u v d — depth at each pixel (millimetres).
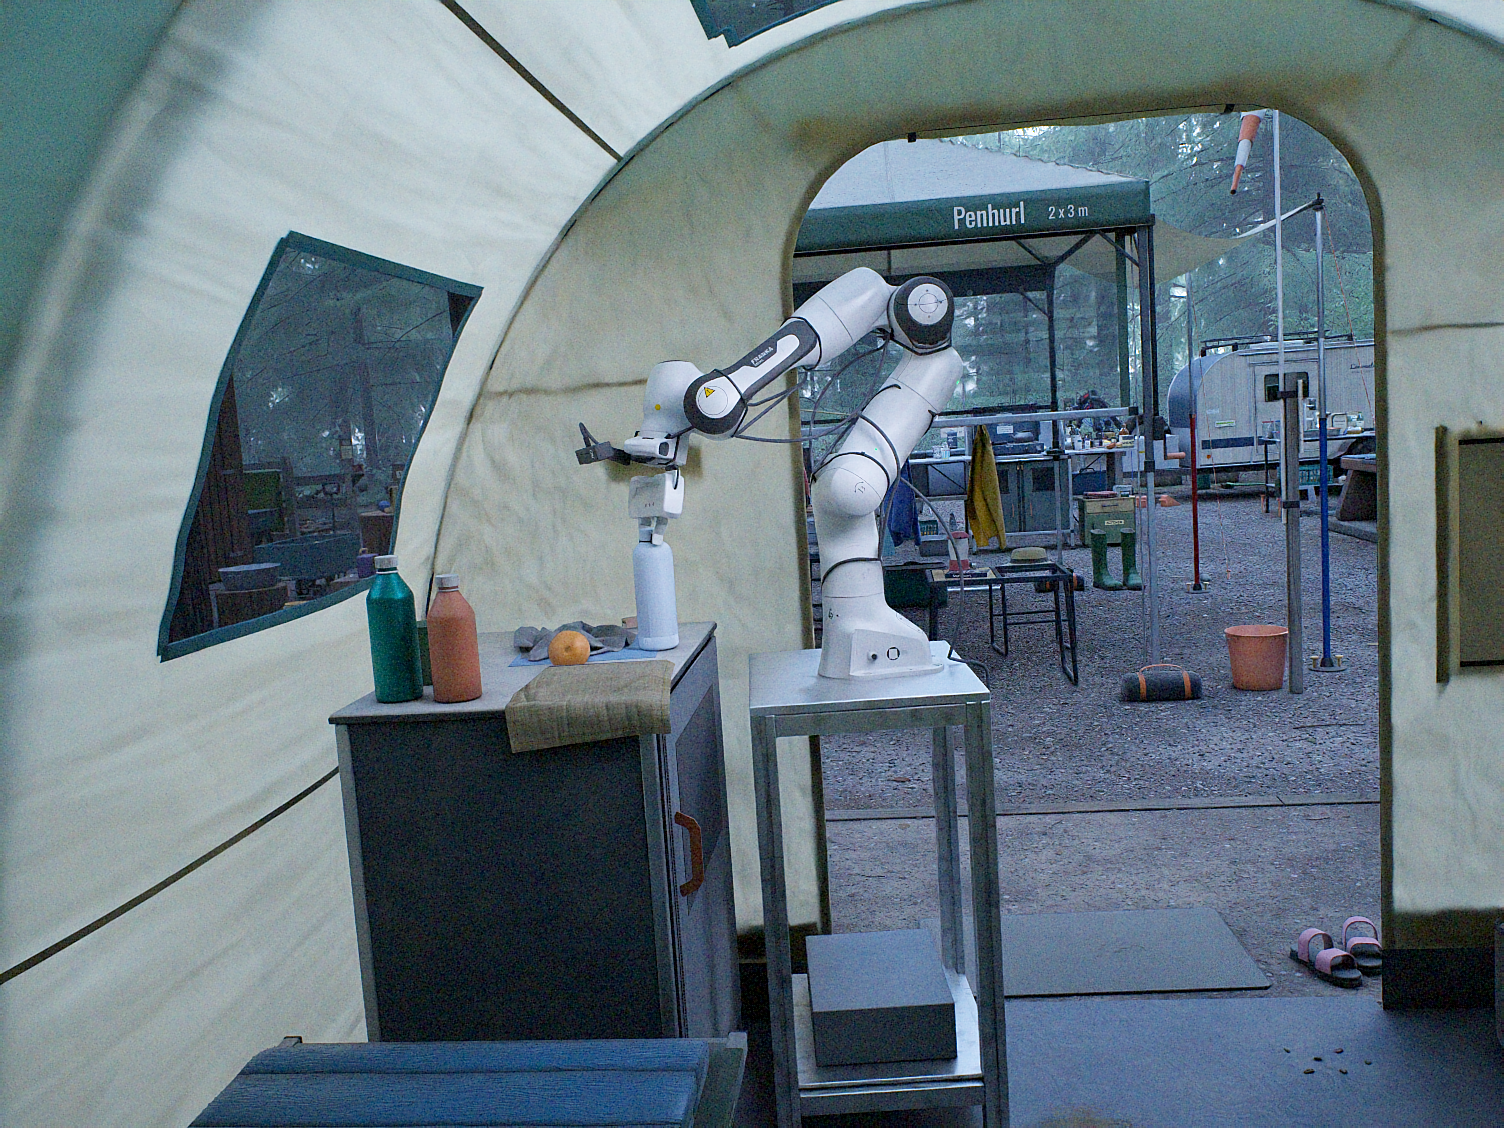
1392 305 2460
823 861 2708
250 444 1708
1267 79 2441
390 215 1774
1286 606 7390
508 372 2652
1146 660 6160
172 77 1230
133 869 1670
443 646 1938
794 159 2546
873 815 4093
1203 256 6049
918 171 6057
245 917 1974
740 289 2589
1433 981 2607
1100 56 2466
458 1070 1651
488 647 2437
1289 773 4261
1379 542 2516
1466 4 2291
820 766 2685
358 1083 1638
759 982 2758
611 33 1893
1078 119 2506
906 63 2505
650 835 1903
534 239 2455
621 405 2639
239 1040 1985
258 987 2035
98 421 1391
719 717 2537
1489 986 2592
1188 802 4010
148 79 1206
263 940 2037
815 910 2723
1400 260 2448
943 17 2485
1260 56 2439
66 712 1491
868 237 5394
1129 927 3104
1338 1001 2669
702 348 2611
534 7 1653
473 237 2117
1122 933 3073
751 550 2645
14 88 1048
